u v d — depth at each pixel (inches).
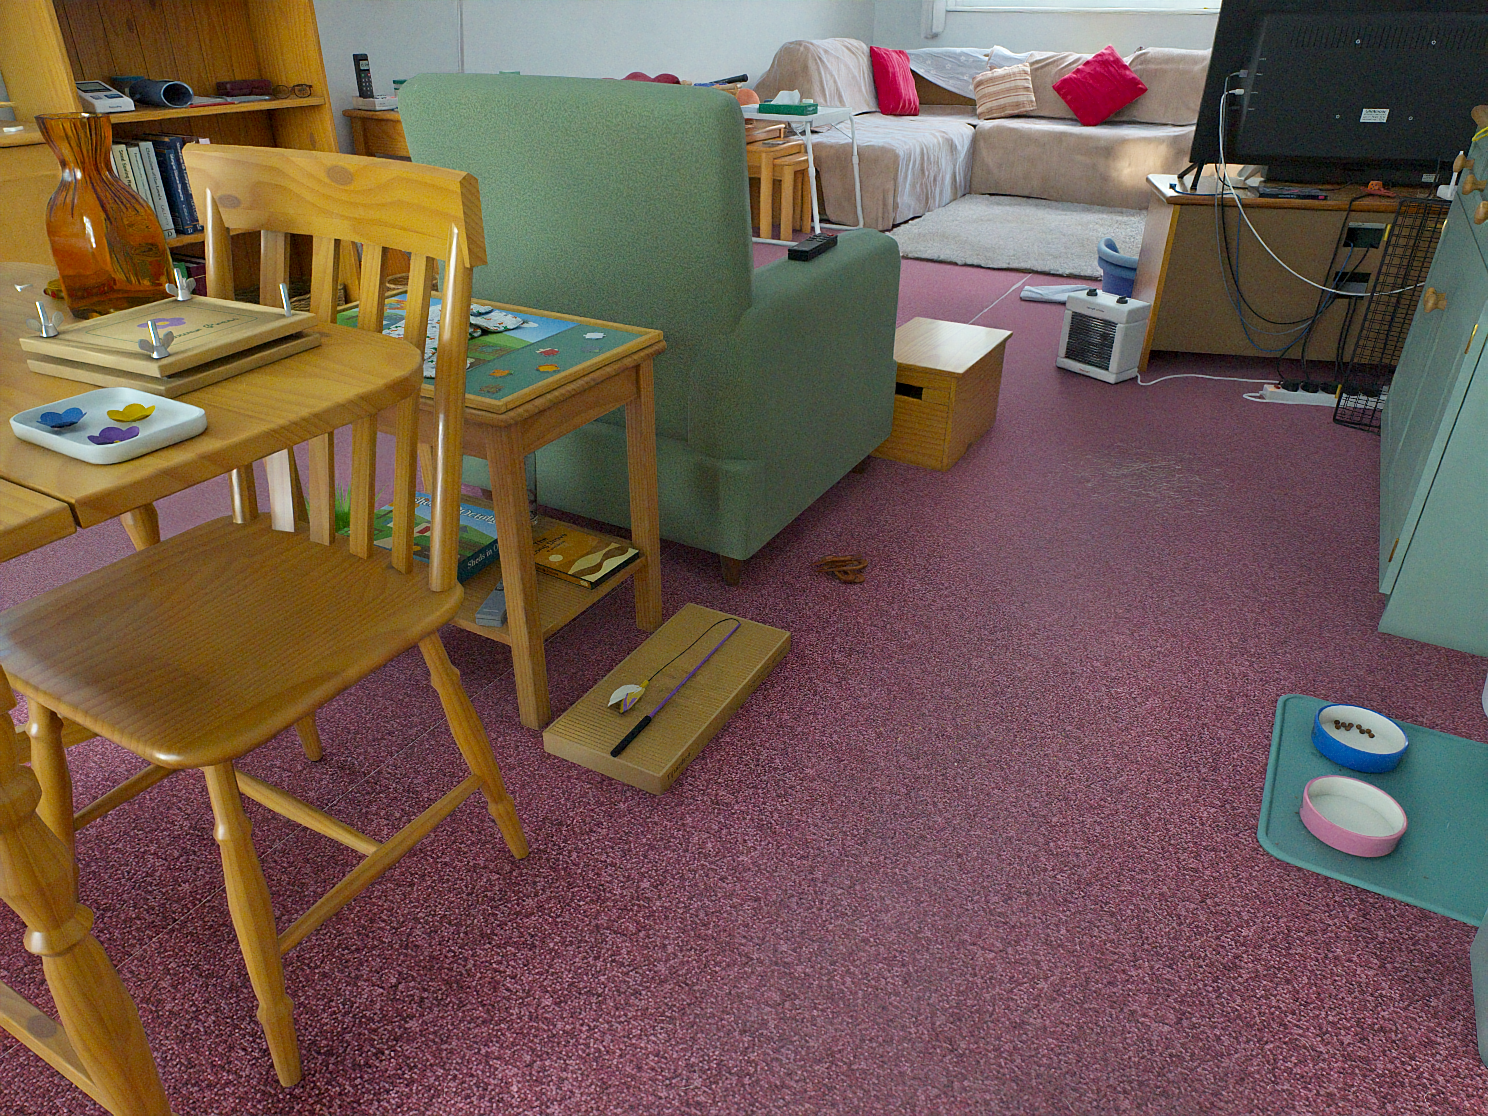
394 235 43.64
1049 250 188.01
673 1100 43.24
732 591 80.56
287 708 38.59
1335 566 84.77
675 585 81.33
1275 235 119.06
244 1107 42.85
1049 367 130.62
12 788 29.72
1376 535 89.77
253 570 48.10
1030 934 51.07
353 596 46.07
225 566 48.42
